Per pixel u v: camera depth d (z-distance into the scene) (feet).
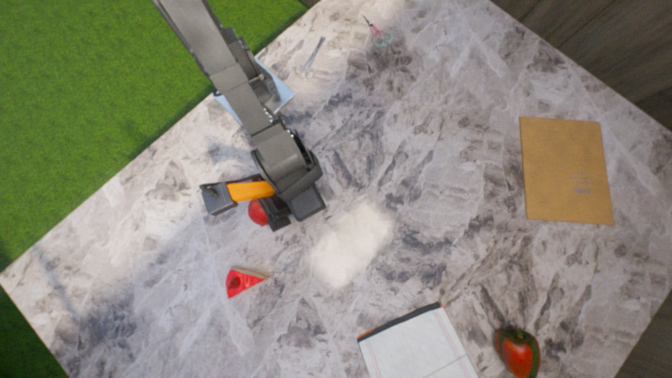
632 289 1.815
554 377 1.702
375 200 1.938
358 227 1.897
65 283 1.811
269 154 1.030
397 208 1.926
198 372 1.701
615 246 1.875
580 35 2.373
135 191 1.946
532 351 1.522
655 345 1.820
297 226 1.897
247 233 1.885
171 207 1.922
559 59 2.189
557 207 1.918
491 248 1.869
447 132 2.051
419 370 1.683
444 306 1.788
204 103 2.095
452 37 2.230
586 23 2.320
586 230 1.898
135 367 1.706
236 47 1.408
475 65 2.175
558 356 1.727
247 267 1.837
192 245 1.867
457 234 1.889
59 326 1.755
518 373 1.536
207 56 0.789
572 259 1.855
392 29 2.244
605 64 2.408
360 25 2.251
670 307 1.903
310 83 2.135
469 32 2.240
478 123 2.067
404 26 2.251
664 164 2.003
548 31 2.538
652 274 1.836
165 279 1.818
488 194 1.950
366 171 1.983
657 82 2.267
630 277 1.832
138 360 1.714
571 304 1.794
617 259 1.856
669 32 1.992
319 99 2.106
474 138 2.041
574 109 2.095
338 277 1.825
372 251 1.862
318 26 2.248
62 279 1.816
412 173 1.981
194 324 1.760
